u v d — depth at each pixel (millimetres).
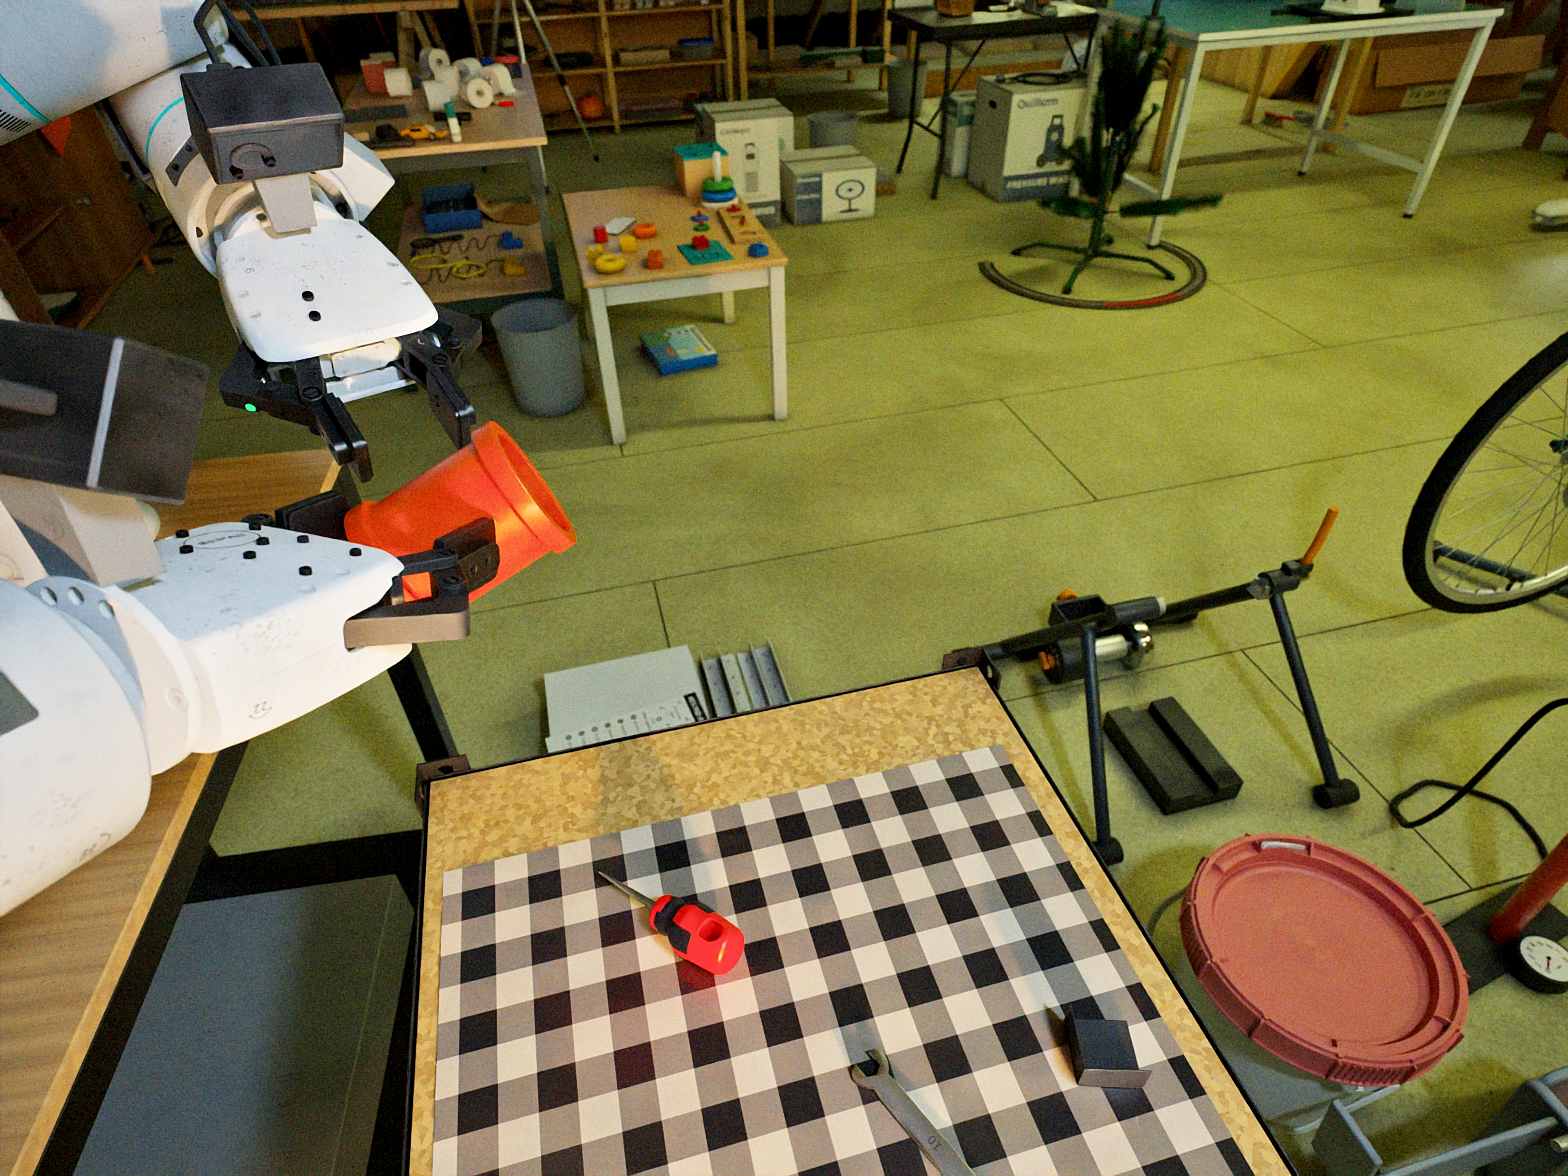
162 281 3837
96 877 614
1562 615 2024
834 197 4173
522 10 5360
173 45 527
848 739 692
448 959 562
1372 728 1785
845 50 6092
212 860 1442
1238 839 1289
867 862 607
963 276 3670
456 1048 520
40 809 247
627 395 2947
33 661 251
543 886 600
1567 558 2178
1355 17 3447
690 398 2920
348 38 6501
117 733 265
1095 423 2731
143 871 616
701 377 3033
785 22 7224
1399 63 5306
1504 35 5681
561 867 610
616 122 5574
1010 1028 521
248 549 359
